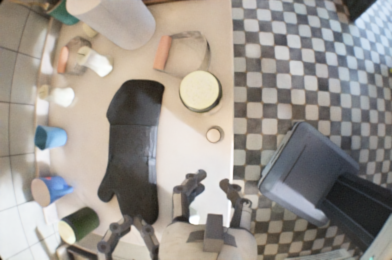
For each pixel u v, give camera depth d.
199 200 0.501
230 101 0.489
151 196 0.501
